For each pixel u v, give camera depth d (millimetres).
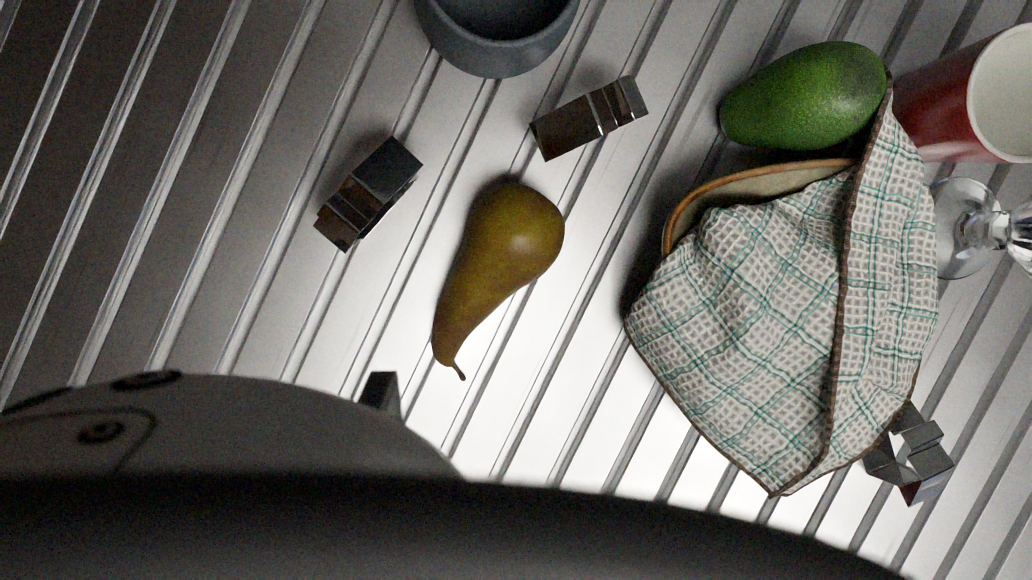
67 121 424
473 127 463
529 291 474
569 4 356
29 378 442
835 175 421
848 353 400
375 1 434
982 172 496
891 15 473
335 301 457
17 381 441
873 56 400
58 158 426
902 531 529
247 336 454
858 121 405
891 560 531
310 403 76
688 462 501
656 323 422
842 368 400
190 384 76
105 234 435
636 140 465
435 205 468
